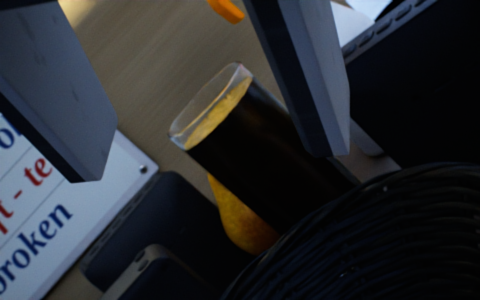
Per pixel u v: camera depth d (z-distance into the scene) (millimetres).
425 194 346
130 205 577
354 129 543
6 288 647
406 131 418
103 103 166
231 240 552
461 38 372
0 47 129
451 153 419
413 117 411
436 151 421
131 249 554
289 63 121
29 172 641
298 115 133
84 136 156
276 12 110
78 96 155
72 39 155
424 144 420
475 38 369
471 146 411
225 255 582
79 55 157
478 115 397
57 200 650
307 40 115
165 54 669
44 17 145
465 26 367
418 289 358
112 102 661
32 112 138
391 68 395
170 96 674
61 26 151
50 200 648
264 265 406
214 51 680
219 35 680
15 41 134
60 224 653
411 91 400
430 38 377
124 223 552
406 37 381
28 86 137
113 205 664
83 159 154
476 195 312
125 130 667
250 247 538
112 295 430
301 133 140
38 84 140
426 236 352
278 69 122
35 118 140
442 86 394
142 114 670
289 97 129
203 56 678
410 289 362
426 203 347
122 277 443
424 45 380
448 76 388
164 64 670
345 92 149
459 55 378
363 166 569
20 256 647
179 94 676
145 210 559
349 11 542
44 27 144
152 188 561
